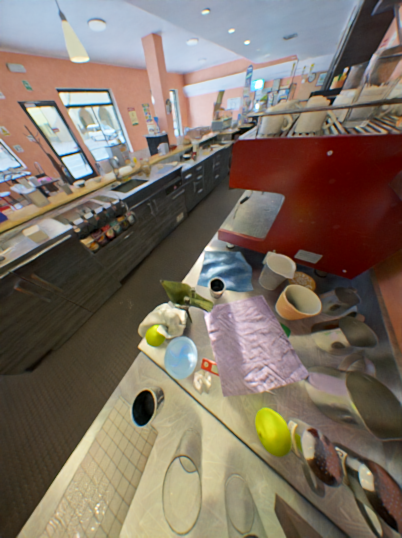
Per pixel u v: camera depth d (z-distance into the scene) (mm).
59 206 1295
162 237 2097
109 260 1411
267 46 3389
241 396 357
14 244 1024
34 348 1110
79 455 319
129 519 262
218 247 741
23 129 3808
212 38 2586
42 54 3660
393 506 203
